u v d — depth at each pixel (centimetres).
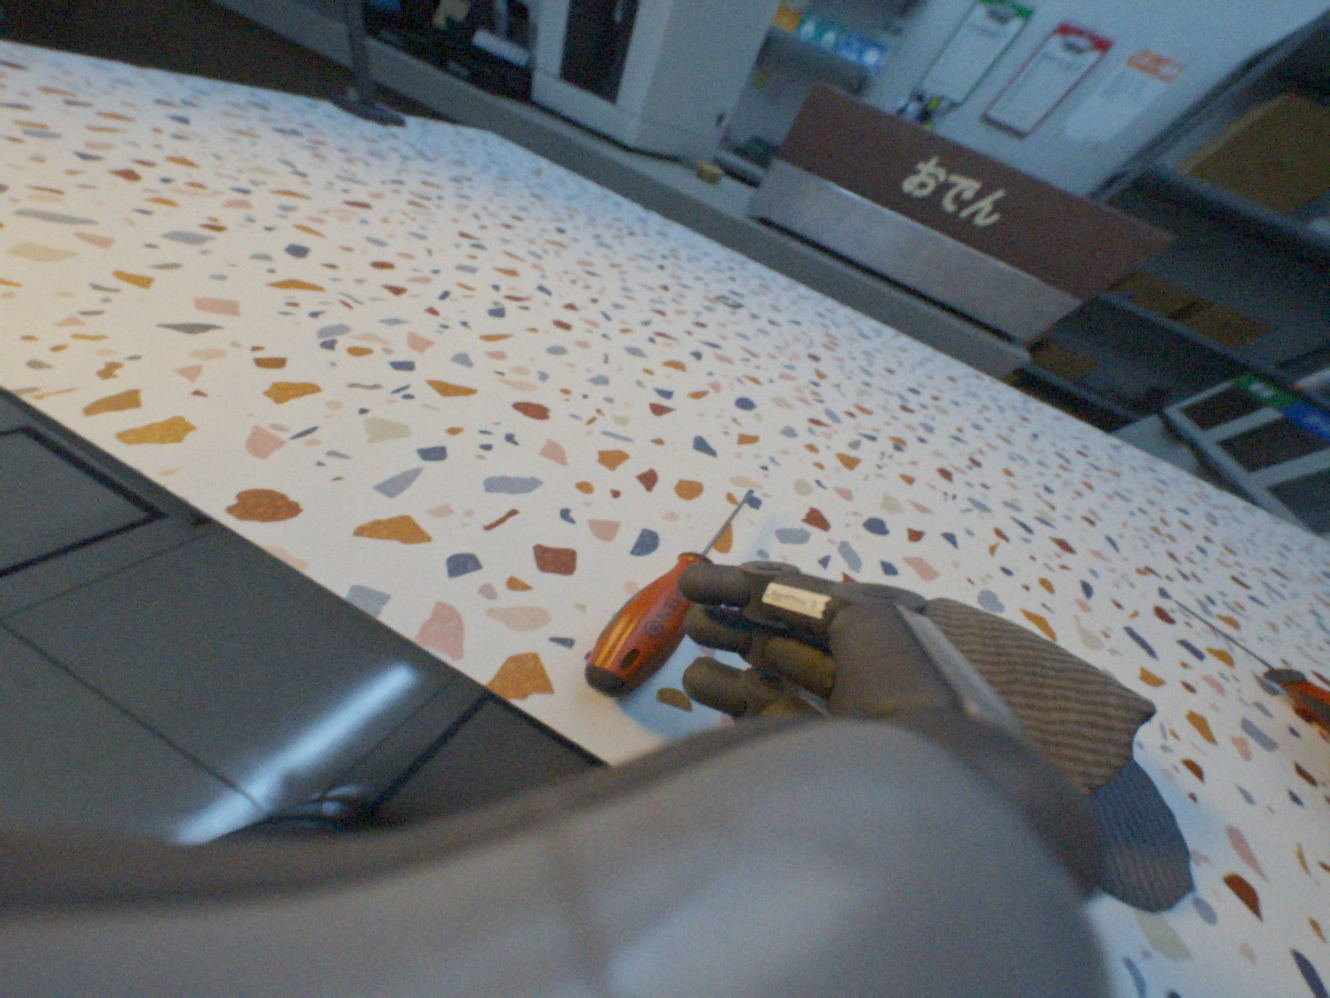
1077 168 177.7
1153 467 56.0
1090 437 56.4
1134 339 207.3
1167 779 19.4
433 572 15.2
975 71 171.3
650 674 13.4
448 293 29.1
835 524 24.8
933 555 25.8
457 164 51.1
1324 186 135.7
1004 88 171.7
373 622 76.7
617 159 78.6
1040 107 170.2
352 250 29.0
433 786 63.7
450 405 21.5
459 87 81.8
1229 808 19.3
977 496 33.4
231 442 16.2
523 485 19.3
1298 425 131.7
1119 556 34.0
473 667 13.4
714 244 64.9
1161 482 52.3
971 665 18.8
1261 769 21.8
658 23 72.6
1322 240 138.7
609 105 84.4
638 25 74.0
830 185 70.9
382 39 85.9
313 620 73.9
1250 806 19.8
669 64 79.2
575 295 35.6
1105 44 153.6
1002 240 66.0
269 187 31.6
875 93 188.8
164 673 63.0
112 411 15.5
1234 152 138.7
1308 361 186.4
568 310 33.2
